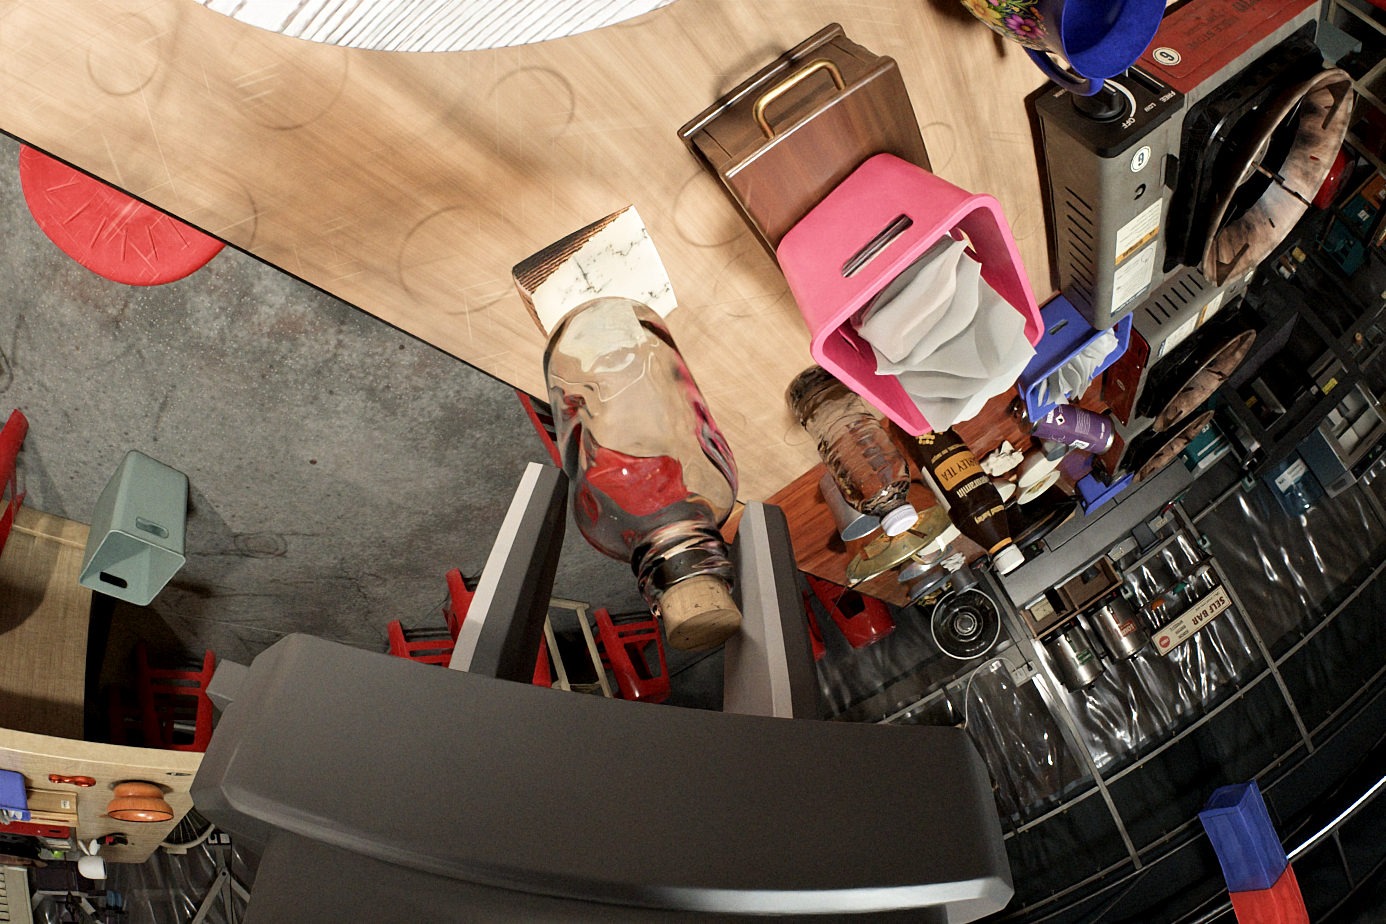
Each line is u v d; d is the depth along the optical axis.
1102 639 2.664
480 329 0.378
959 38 0.304
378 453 1.431
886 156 0.289
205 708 1.667
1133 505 2.433
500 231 0.325
